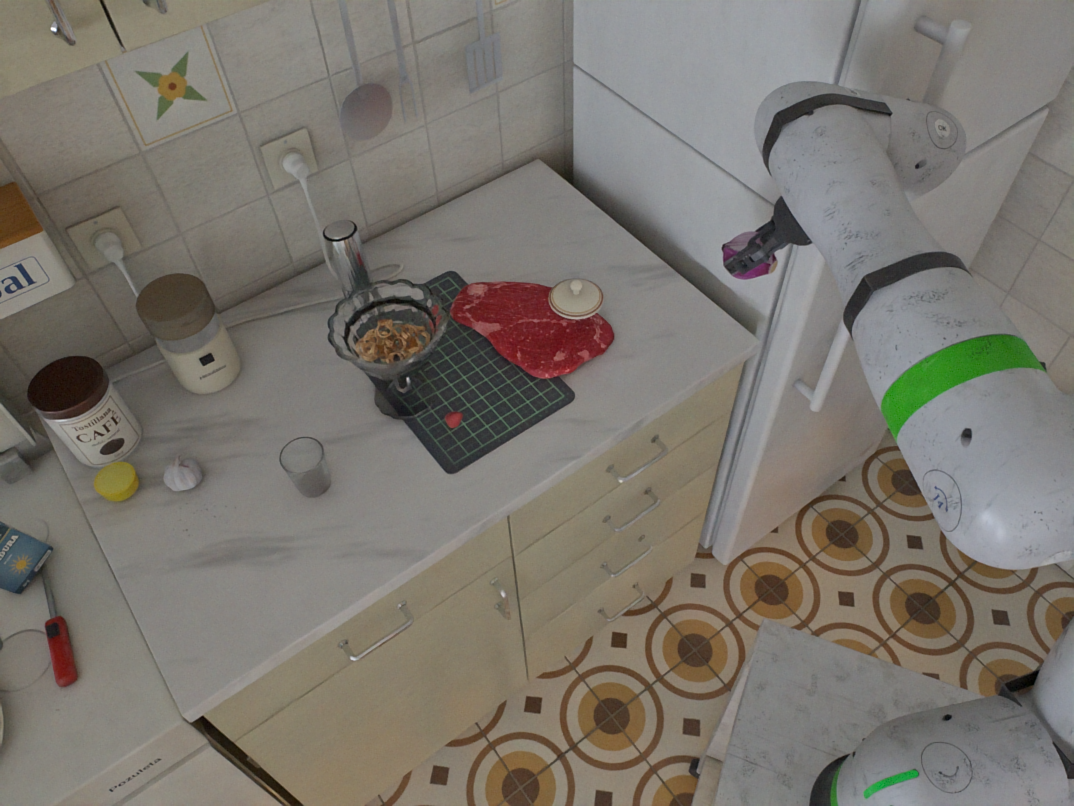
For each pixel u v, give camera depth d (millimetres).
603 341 1372
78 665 1167
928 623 2008
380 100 1345
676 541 1842
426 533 1192
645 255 1512
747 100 1214
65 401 1171
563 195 1616
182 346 1258
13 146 1097
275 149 1320
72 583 1241
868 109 859
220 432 1306
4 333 1254
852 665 1161
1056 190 1613
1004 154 1421
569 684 1945
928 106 911
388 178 1502
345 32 1232
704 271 1510
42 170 1138
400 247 1542
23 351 1291
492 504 1217
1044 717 873
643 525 1651
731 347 1380
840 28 1027
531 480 1239
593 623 1861
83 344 1346
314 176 1405
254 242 1418
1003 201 1715
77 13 756
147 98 1160
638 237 1632
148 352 1408
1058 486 601
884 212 770
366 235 1556
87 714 1126
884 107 872
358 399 1337
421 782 1828
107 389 1208
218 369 1320
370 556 1173
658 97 1373
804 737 1107
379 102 1346
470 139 1559
